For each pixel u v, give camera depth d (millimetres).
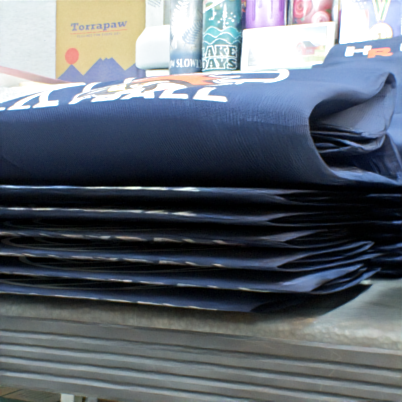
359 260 395
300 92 270
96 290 337
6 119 313
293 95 267
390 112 416
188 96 277
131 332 333
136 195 297
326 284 302
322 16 1266
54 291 337
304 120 256
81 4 1889
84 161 325
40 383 352
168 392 327
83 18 1885
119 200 322
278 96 265
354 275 359
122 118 290
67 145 315
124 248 343
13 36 2191
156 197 298
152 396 329
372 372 291
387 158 429
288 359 305
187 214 281
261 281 295
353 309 331
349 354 294
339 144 382
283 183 323
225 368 316
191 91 280
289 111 258
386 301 361
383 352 289
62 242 380
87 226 364
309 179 302
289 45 1261
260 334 310
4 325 361
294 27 1263
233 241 288
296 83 292
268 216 280
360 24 1208
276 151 275
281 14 1303
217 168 303
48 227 356
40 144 319
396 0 1187
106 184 385
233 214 283
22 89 1471
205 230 319
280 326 307
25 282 366
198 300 306
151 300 309
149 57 1503
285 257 297
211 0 1323
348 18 1219
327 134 341
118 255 313
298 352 303
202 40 1347
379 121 395
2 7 2209
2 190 326
